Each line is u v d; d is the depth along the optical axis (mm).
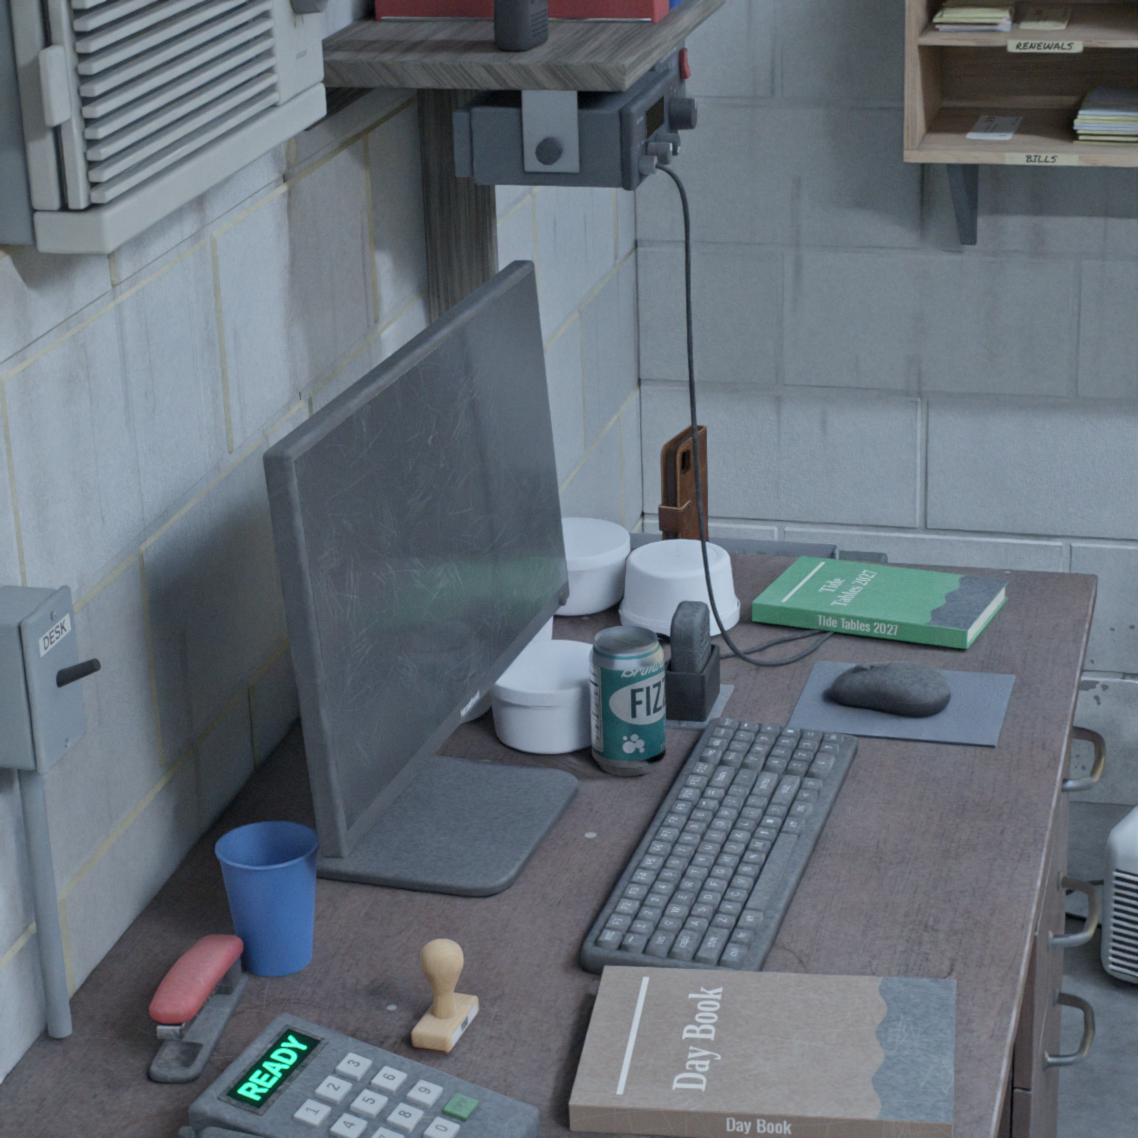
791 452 3826
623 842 2249
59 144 1825
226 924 2139
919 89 3349
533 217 3247
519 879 2194
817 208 3688
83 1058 1958
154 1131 1865
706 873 2151
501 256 3109
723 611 2650
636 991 1977
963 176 3401
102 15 1803
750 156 3685
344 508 1983
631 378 3800
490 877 2173
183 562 2224
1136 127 3316
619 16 2487
